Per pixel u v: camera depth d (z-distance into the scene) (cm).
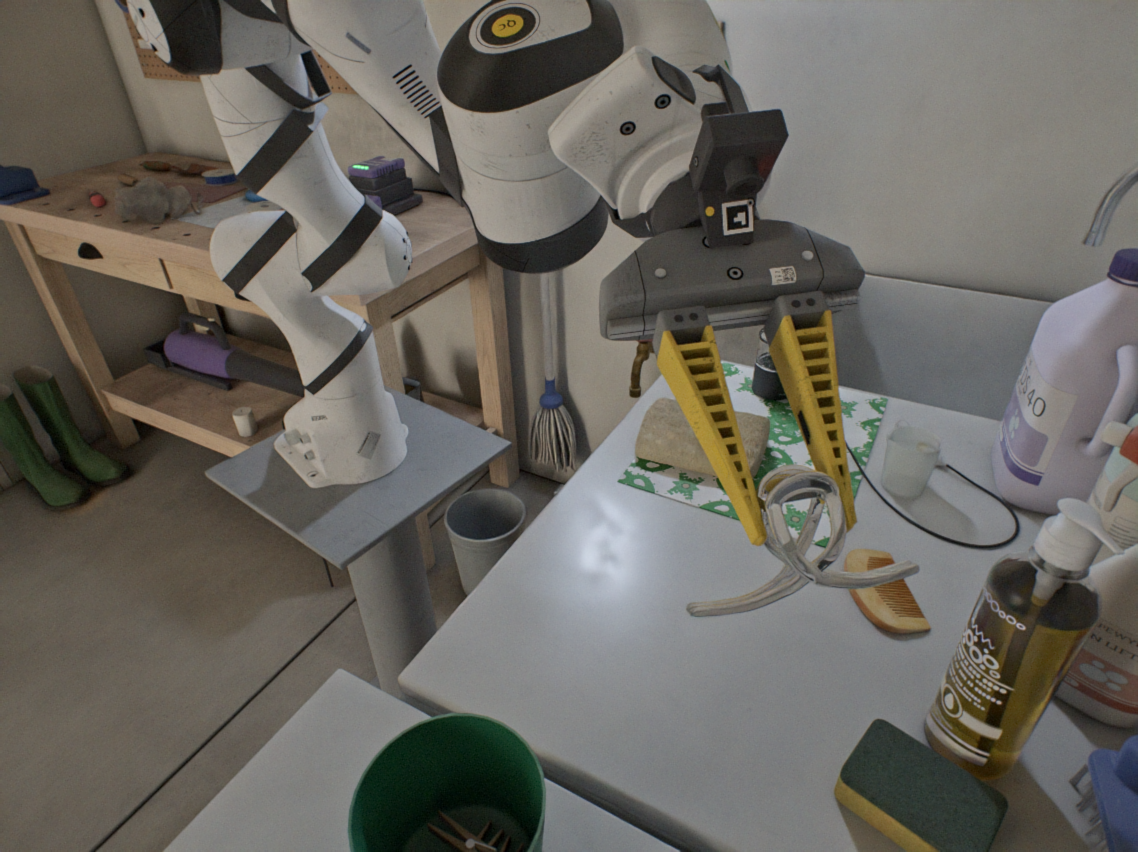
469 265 184.2
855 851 49.6
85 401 254.4
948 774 50.6
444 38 172.3
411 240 164.0
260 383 228.4
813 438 32.8
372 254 88.4
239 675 173.2
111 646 181.8
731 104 36.5
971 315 142.3
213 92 74.2
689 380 32.9
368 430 103.9
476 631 66.5
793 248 35.6
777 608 67.7
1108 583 53.1
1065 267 133.0
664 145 36.6
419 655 64.4
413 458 111.1
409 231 169.4
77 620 189.4
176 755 156.3
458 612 68.5
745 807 52.3
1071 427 71.2
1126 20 112.6
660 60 34.4
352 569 119.1
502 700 60.3
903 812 48.5
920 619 65.5
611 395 202.7
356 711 59.8
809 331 34.0
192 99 226.6
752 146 31.3
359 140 201.3
